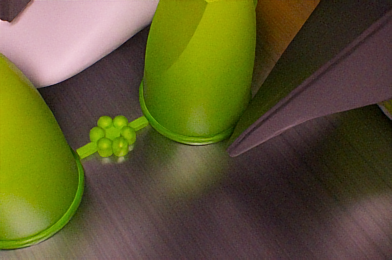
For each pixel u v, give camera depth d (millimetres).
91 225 124
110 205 127
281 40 159
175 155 135
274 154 138
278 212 129
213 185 132
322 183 135
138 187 130
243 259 122
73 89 144
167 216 126
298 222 128
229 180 133
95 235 123
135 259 120
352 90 89
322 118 145
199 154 136
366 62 82
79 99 142
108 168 132
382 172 138
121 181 130
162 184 131
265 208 130
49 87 143
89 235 122
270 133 109
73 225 123
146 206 127
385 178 137
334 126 144
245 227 127
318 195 133
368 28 78
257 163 136
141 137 137
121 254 121
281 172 135
